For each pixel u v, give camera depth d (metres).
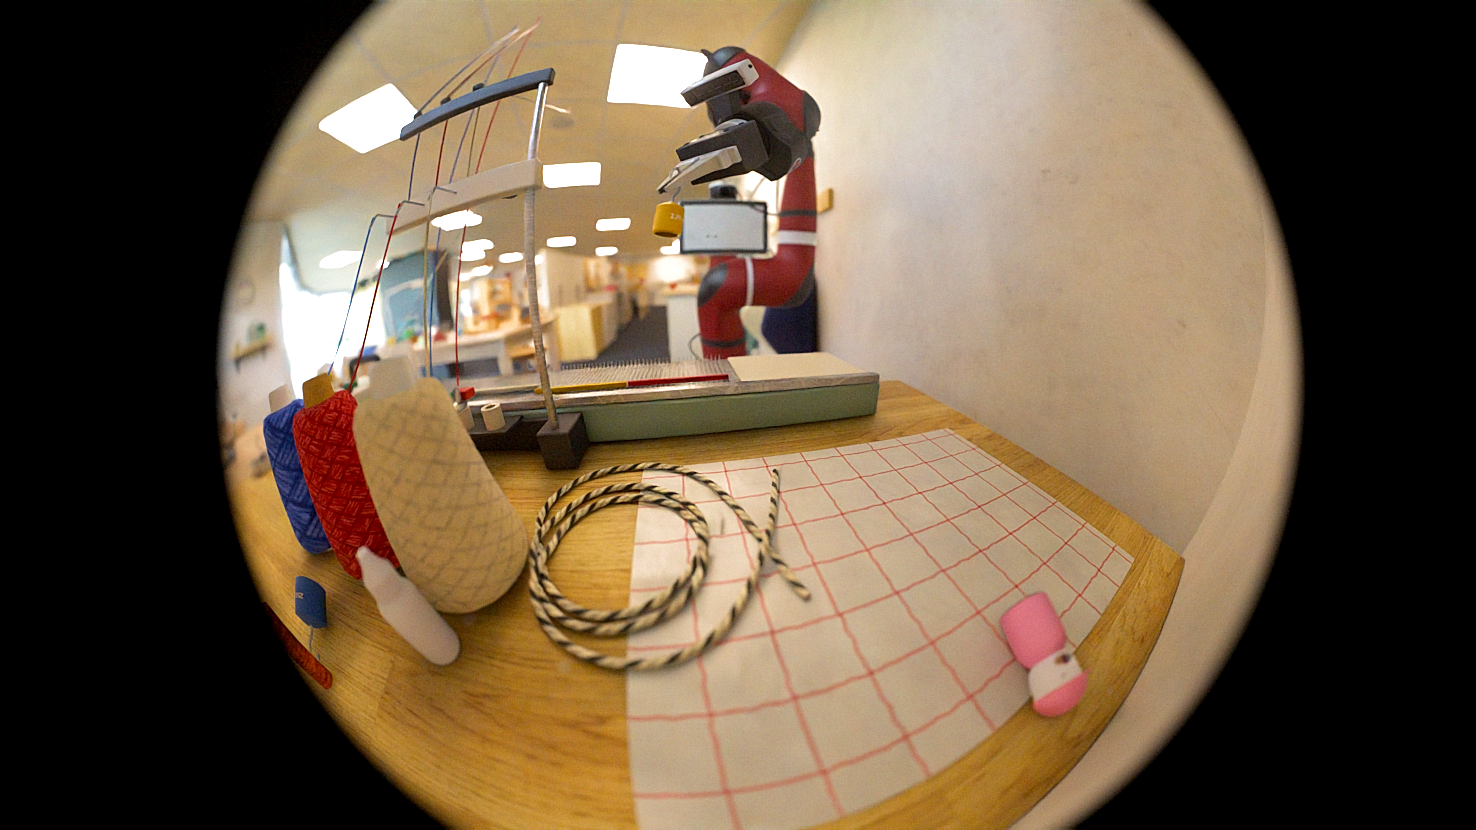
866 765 0.068
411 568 0.091
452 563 0.108
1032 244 0.321
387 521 0.084
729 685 0.118
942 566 0.187
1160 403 0.160
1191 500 0.100
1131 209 0.155
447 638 0.084
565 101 1.216
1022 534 0.197
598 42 0.781
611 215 4.657
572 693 0.096
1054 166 0.241
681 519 0.248
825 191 0.904
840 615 0.161
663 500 0.262
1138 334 0.186
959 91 0.340
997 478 0.280
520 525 0.179
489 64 0.608
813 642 0.144
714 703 0.107
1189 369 0.119
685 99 0.257
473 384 0.405
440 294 2.753
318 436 0.066
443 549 0.106
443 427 0.123
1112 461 0.224
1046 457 0.331
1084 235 0.235
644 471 0.313
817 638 0.146
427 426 0.110
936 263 0.531
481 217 2.968
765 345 1.542
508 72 0.741
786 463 0.335
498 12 0.325
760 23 0.816
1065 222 0.257
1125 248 0.181
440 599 0.098
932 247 0.533
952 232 0.474
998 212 0.365
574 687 0.100
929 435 0.385
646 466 0.315
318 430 0.067
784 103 0.288
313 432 0.062
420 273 2.477
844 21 0.546
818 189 0.983
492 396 0.359
